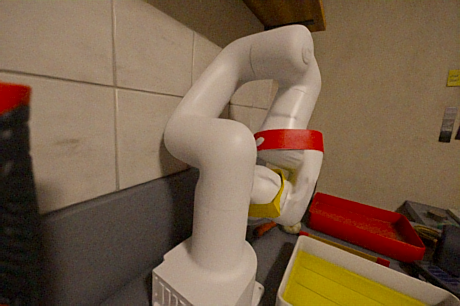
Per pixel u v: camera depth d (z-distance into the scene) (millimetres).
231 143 220
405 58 971
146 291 303
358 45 1064
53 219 212
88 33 223
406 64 972
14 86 101
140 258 326
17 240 114
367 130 1089
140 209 309
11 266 114
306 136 319
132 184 307
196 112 316
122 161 286
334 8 1102
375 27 1017
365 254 413
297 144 316
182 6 337
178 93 357
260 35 316
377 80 1039
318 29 615
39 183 209
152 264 355
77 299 249
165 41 313
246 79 369
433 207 968
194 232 263
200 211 246
